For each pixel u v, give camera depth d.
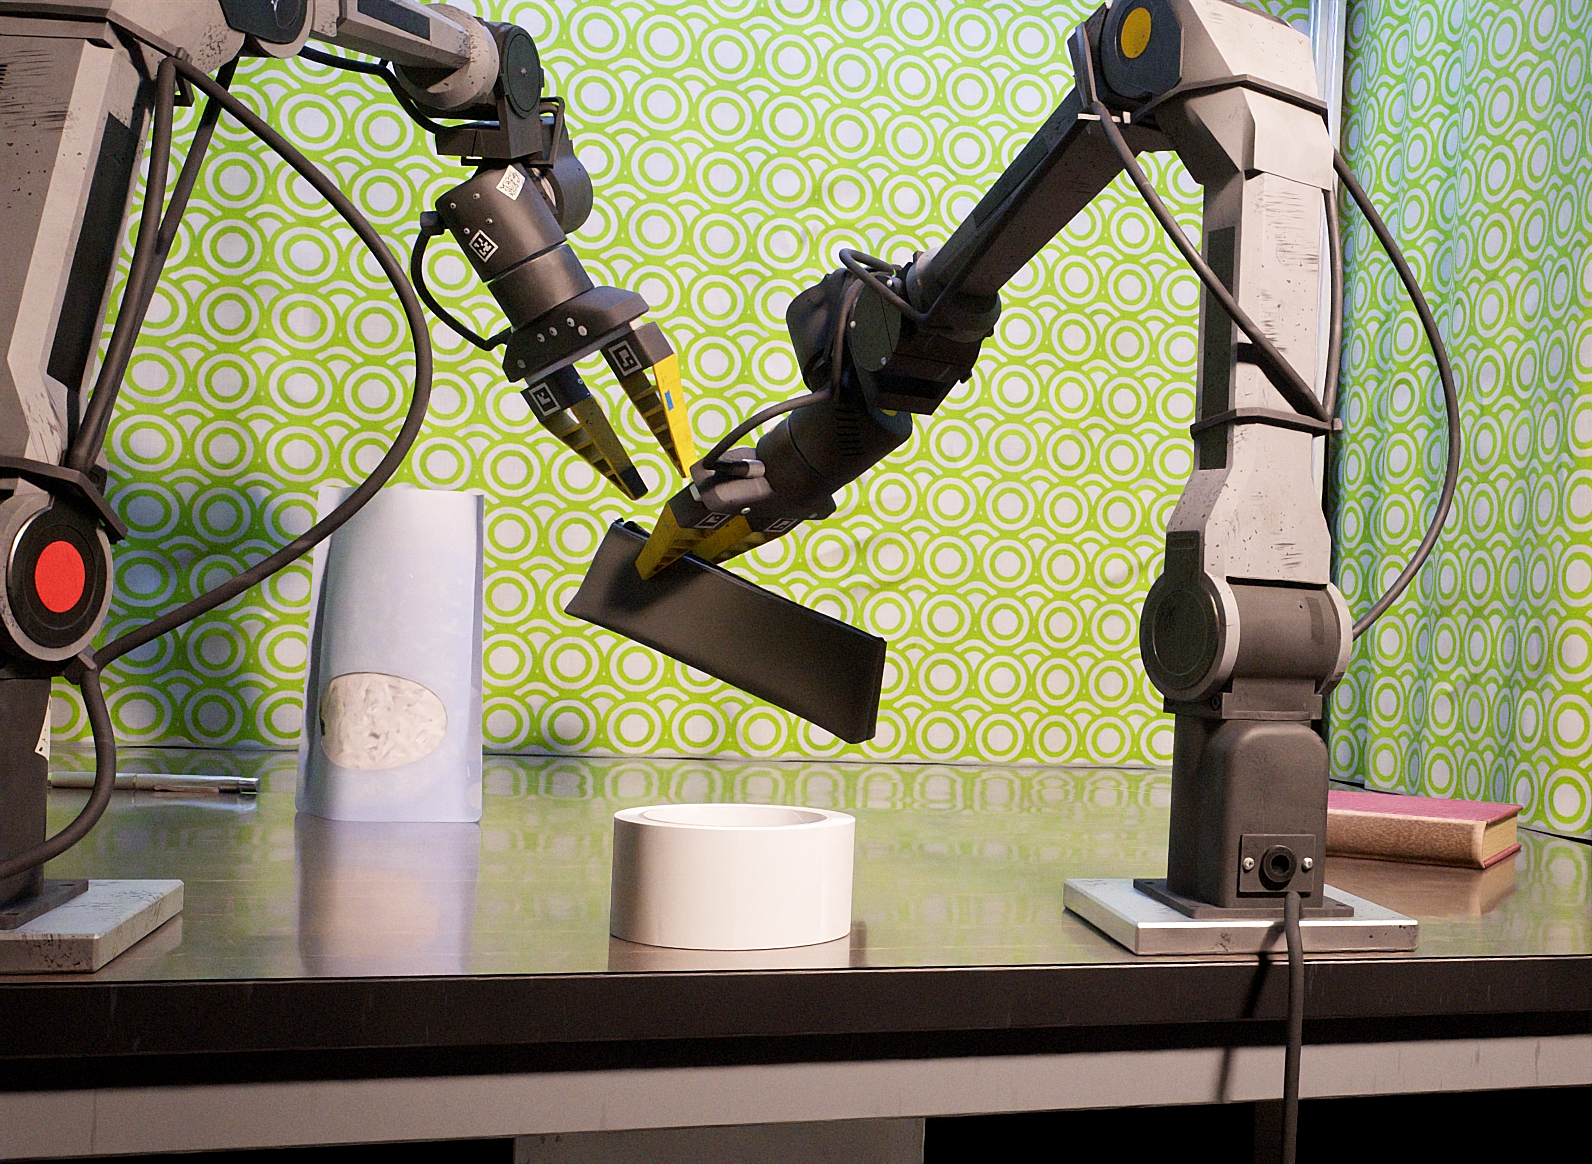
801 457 1.095
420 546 1.083
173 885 0.737
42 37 0.696
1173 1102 0.766
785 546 1.655
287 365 1.511
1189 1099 0.769
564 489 1.595
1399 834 1.124
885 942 0.765
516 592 1.588
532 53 1.058
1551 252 1.410
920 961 0.726
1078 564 1.759
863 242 1.680
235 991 0.632
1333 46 1.793
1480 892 1.012
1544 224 1.428
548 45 1.579
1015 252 0.995
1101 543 1.768
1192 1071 0.769
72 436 0.671
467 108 1.018
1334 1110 1.932
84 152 0.690
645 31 1.603
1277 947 0.783
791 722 1.668
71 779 1.168
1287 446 0.830
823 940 0.756
